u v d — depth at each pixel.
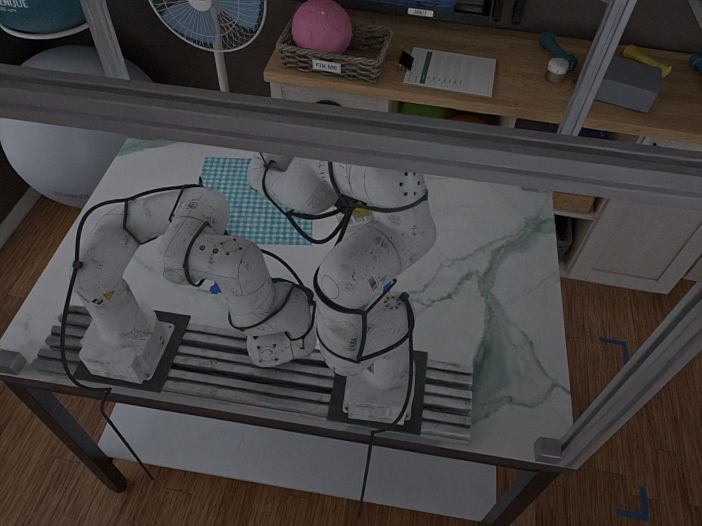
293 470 1.643
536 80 1.822
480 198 1.506
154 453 1.660
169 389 1.100
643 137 1.760
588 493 1.861
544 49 1.939
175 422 1.720
